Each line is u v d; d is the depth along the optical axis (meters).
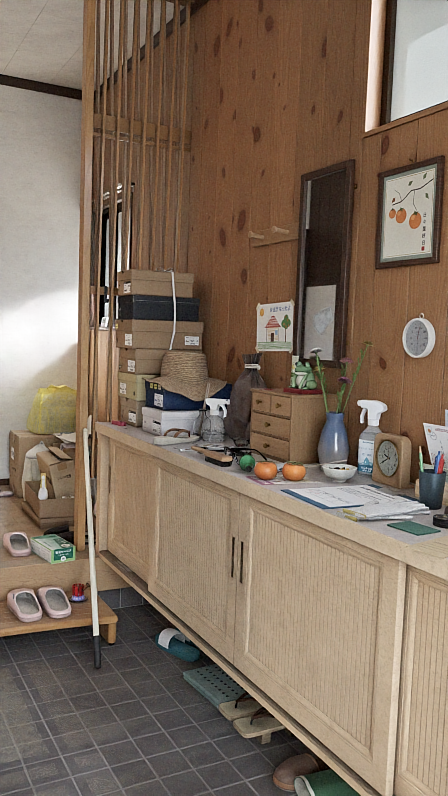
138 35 3.375
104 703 2.558
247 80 3.034
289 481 2.121
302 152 2.677
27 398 4.859
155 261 3.946
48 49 4.146
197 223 3.475
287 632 1.973
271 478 2.123
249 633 2.159
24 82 4.643
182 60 3.610
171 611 2.666
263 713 2.529
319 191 2.565
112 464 3.310
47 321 4.872
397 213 2.207
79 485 3.398
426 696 1.540
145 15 3.659
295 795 2.080
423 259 2.104
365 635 1.677
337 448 2.259
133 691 2.654
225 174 3.216
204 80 3.393
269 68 2.878
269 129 2.882
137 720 2.454
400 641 1.583
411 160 2.153
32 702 2.547
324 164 2.556
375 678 1.636
